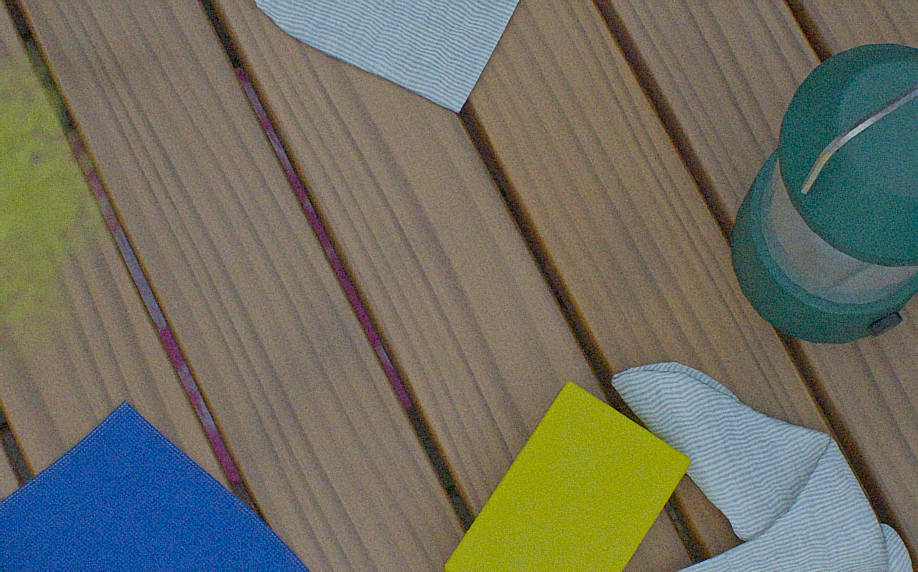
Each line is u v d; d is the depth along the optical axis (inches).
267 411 37.61
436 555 37.00
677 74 39.76
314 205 39.07
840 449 37.91
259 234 38.53
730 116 39.56
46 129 38.94
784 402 38.04
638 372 37.20
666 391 37.10
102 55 39.40
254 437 37.46
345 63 39.54
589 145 39.28
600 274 38.58
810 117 33.17
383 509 37.19
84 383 37.61
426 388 37.85
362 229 38.64
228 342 37.93
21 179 38.61
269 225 38.59
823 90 33.23
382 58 39.44
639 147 39.31
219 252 38.40
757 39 40.04
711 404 37.16
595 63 39.75
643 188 39.08
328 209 38.72
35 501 36.90
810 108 33.24
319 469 37.35
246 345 37.93
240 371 37.79
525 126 39.33
